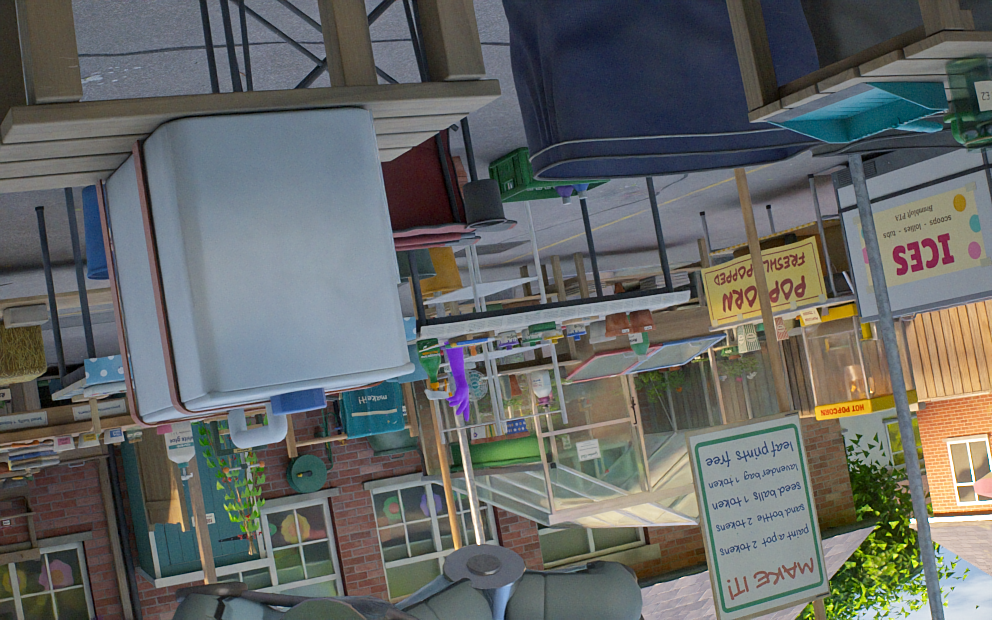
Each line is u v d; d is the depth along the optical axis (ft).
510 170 18.930
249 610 0.721
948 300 23.357
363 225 5.261
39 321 21.005
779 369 17.134
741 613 16.300
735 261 27.952
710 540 16.247
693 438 16.344
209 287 4.957
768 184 26.607
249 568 39.833
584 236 29.928
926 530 16.473
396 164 9.801
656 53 10.080
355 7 6.380
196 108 5.009
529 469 38.316
